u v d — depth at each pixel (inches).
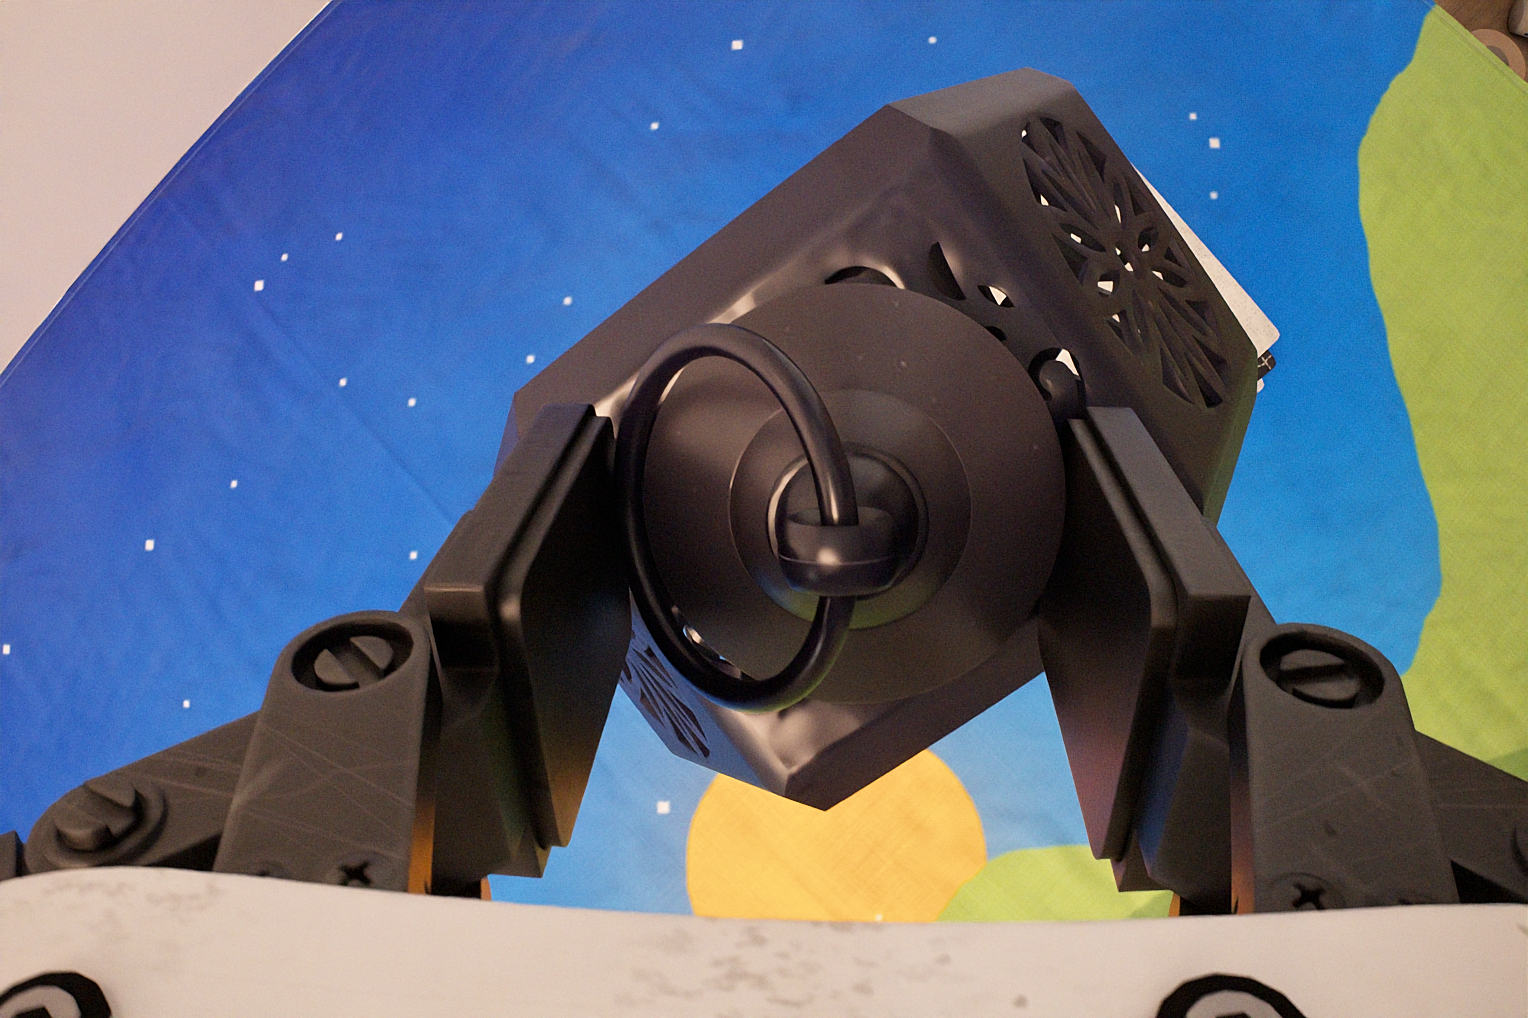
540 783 3.39
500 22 20.97
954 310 4.04
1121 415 4.02
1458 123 18.61
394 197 20.70
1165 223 6.20
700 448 4.10
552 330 19.97
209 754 2.75
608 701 4.33
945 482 3.75
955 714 4.99
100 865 2.32
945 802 18.17
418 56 21.08
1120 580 3.29
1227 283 18.64
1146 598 3.00
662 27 20.55
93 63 17.67
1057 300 4.55
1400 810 2.11
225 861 2.10
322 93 21.23
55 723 20.15
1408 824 2.06
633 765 18.81
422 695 2.67
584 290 20.00
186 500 20.40
